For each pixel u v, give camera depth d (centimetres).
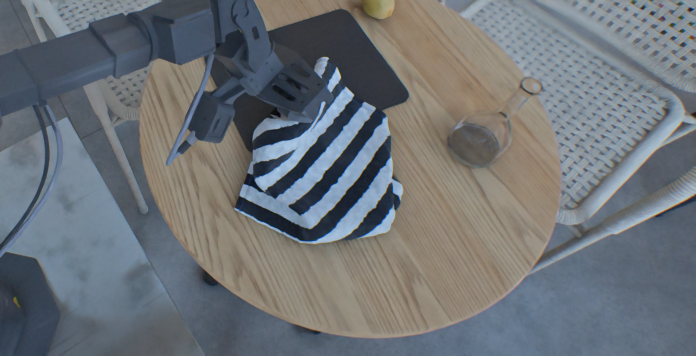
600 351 116.9
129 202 142.4
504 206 61.5
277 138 60.4
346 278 57.5
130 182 126.1
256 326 122.9
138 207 141.4
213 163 66.4
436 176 64.1
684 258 127.8
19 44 177.5
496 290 56.1
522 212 61.0
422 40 76.6
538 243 58.8
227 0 43.6
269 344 120.5
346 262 58.5
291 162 62.9
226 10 43.8
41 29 133.4
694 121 102.3
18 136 156.2
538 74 109.9
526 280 126.3
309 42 76.8
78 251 67.0
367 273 57.7
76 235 68.2
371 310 55.5
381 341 119.9
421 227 60.5
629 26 104.4
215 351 120.2
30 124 158.5
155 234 136.9
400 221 61.0
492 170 64.2
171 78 74.5
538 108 69.1
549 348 117.7
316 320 55.1
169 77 74.6
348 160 63.3
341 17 79.4
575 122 102.2
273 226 60.6
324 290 56.9
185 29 38.6
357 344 119.8
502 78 72.1
